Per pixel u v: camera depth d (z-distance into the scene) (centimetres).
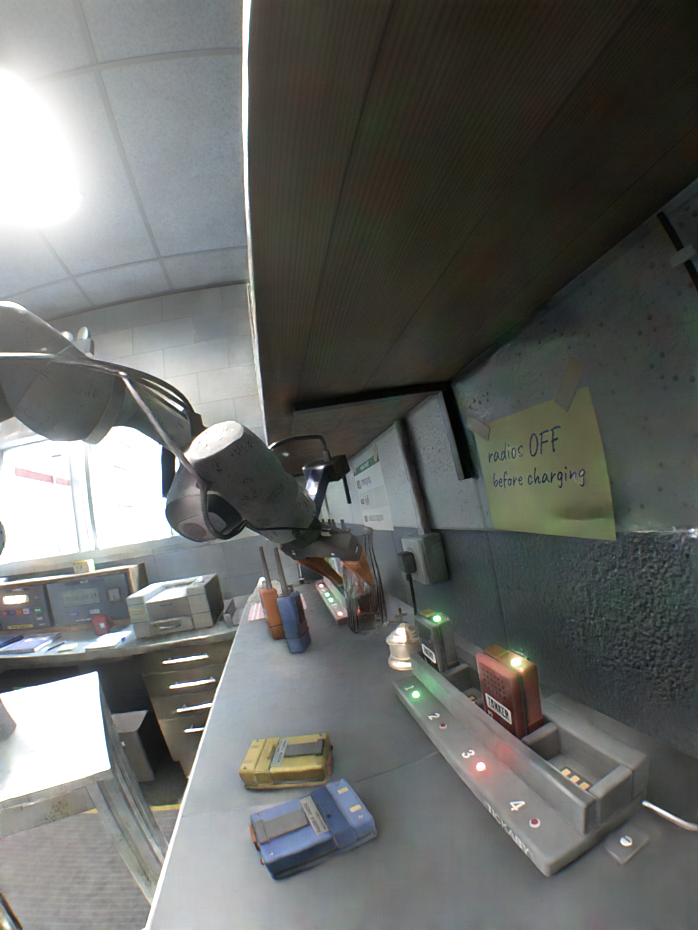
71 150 99.2
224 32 75.5
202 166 134.6
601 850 12.8
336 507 162.8
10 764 25.7
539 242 20.2
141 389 43.1
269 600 78.6
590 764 18.7
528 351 33.8
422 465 65.0
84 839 73.1
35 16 45.2
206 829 21.8
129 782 53.6
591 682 29.3
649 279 19.2
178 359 216.2
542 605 37.1
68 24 52.4
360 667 55.7
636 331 21.5
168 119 104.6
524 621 40.8
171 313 220.8
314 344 30.3
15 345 26.7
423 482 65.8
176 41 73.4
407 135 11.6
